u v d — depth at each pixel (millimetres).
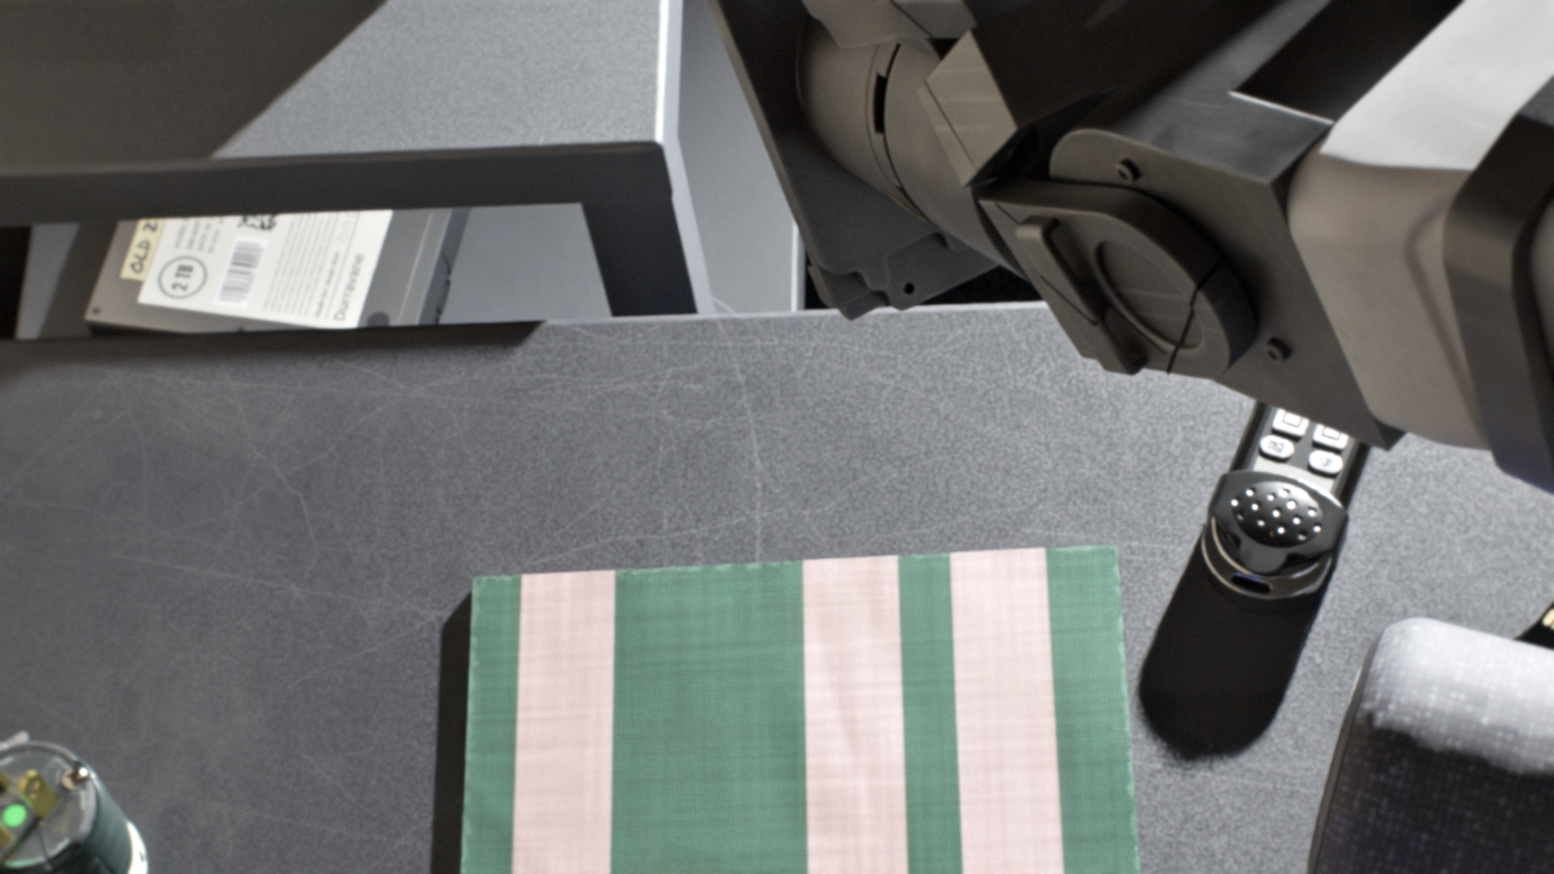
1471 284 449
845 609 835
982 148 528
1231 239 490
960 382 870
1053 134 534
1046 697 818
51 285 1387
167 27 932
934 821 804
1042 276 525
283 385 889
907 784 810
